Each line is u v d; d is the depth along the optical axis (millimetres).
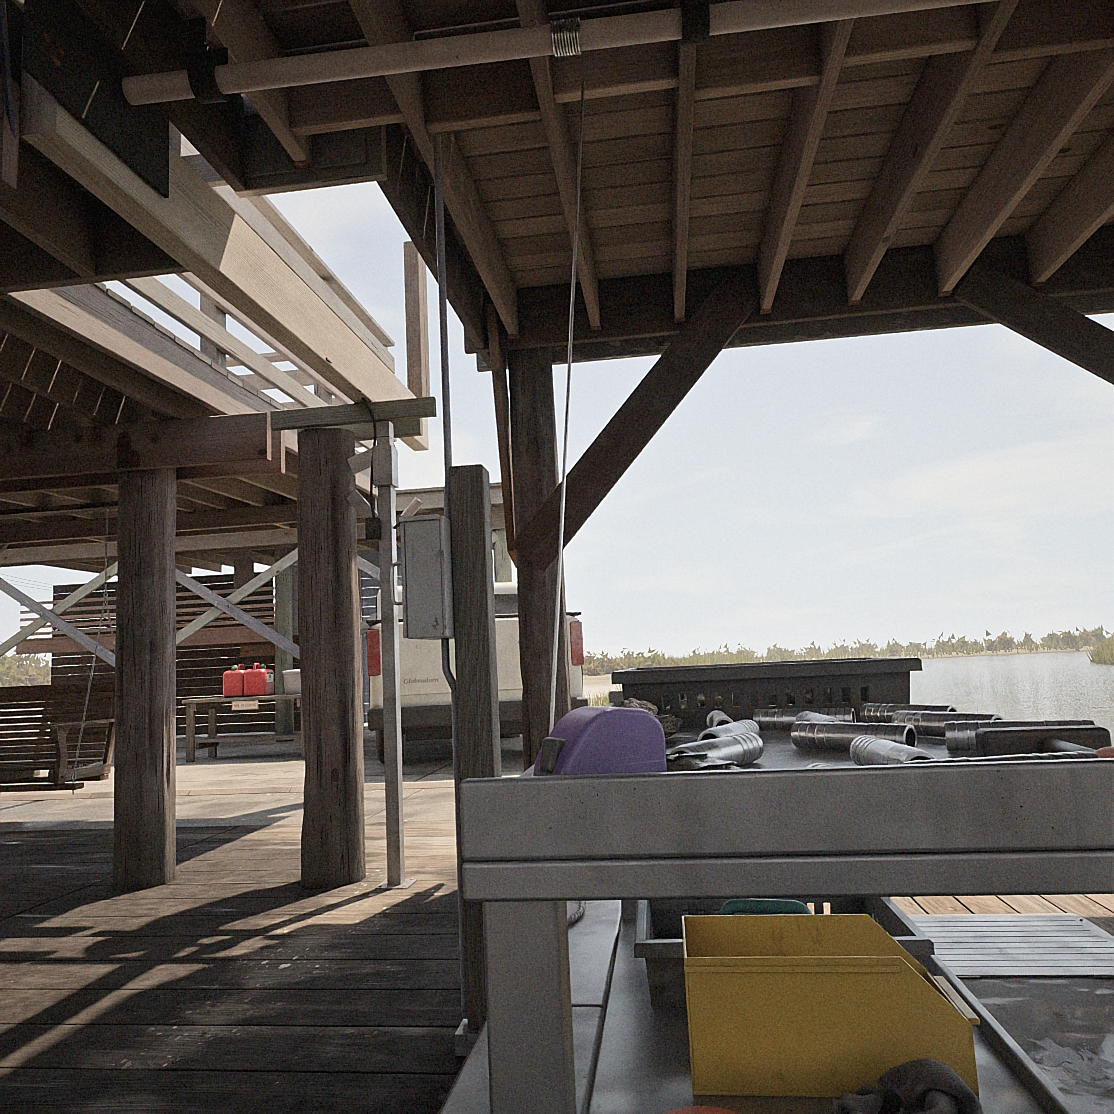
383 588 3677
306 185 2591
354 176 2559
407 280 4701
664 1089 844
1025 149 2789
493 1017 429
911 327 3964
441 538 2070
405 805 5606
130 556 3875
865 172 3151
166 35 2206
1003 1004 2101
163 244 2321
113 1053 2070
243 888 3620
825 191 3268
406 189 2791
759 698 1110
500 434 3970
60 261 2605
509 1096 424
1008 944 2492
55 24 1816
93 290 3093
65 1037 2178
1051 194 3366
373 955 2689
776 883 399
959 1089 726
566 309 3930
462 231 2975
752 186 3211
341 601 3748
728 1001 835
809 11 1854
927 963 1127
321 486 3781
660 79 2279
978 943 2513
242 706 9209
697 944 974
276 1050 2043
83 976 2626
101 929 3119
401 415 3735
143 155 2110
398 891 3448
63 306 2928
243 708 9205
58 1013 2340
